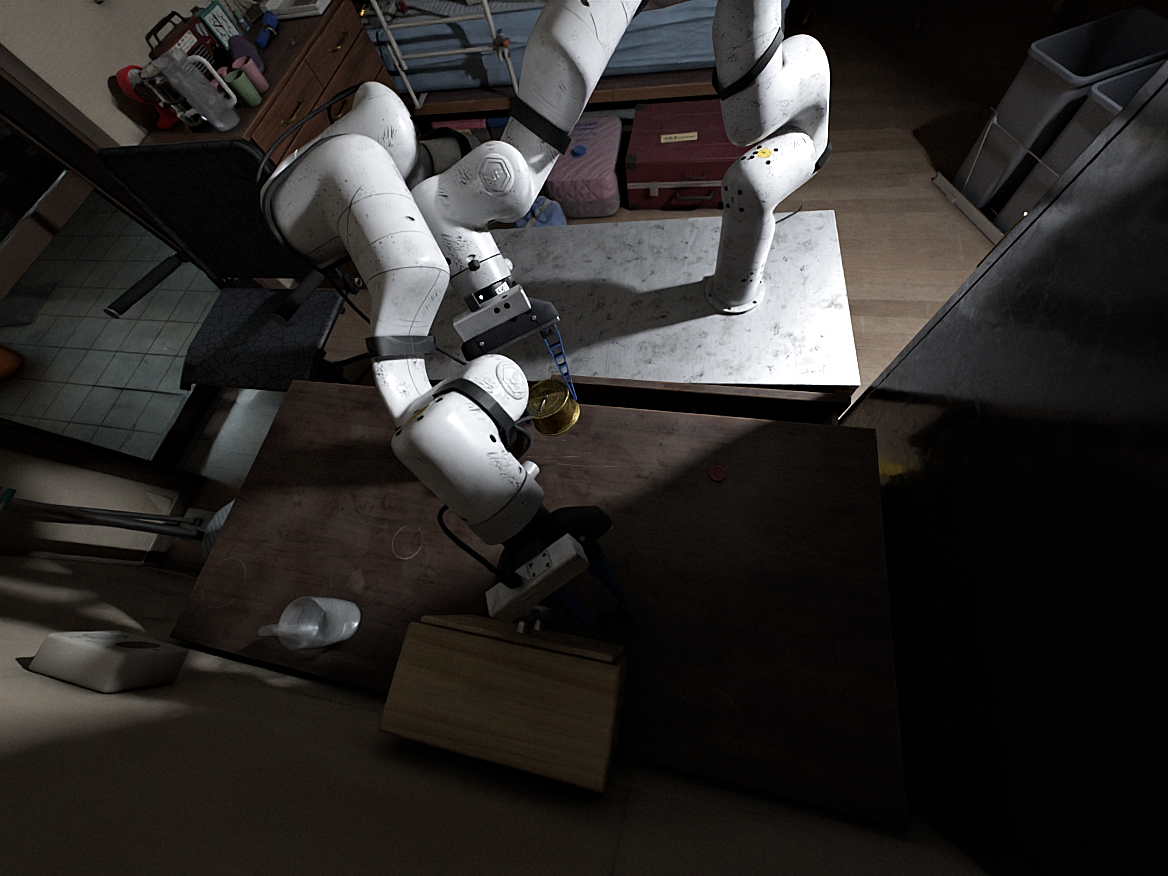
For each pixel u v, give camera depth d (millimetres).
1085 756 322
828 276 918
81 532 1432
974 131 1844
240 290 1439
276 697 524
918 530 569
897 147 1879
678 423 665
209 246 1338
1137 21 1325
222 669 592
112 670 450
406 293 422
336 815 312
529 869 292
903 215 1734
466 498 365
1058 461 369
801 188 1876
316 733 444
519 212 533
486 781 407
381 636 611
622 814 391
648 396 741
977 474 467
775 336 883
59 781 294
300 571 671
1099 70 1439
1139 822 282
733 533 589
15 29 1199
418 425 342
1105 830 303
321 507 709
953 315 538
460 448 353
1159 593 284
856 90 2060
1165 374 293
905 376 642
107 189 1524
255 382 1299
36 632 605
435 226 498
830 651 518
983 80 1951
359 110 479
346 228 412
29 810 262
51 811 264
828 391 849
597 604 581
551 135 542
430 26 1911
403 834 305
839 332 863
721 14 530
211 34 1569
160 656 488
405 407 447
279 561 683
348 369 1893
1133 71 1216
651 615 565
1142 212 319
